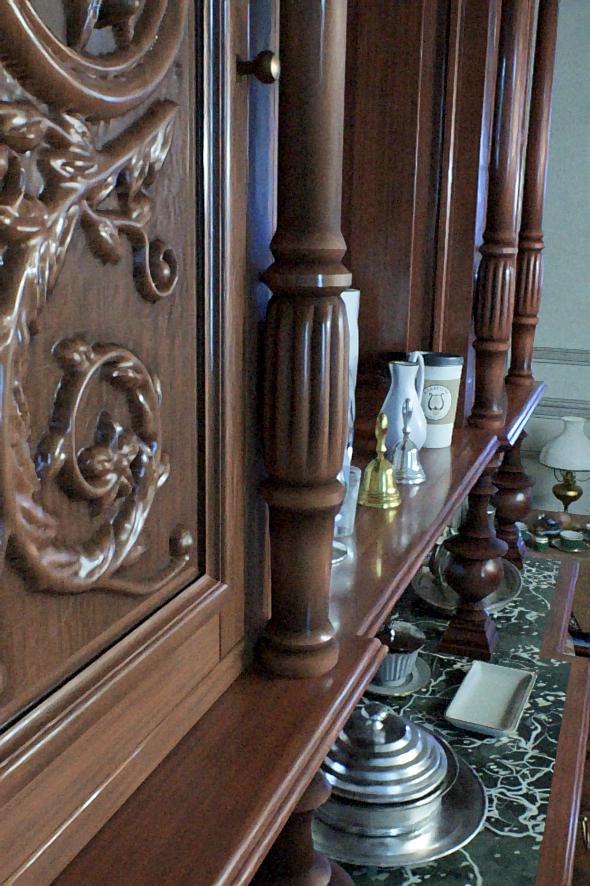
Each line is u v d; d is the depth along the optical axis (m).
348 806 1.129
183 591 0.591
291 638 0.720
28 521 0.427
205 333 0.584
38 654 0.457
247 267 0.660
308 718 0.665
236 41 0.605
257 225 0.669
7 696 0.436
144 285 0.512
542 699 1.555
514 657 1.704
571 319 3.977
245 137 0.633
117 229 0.477
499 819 1.238
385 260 1.606
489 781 1.322
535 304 2.027
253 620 0.740
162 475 0.547
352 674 0.732
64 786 0.496
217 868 0.509
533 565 2.169
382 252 1.605
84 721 0.472
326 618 0.734
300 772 0.613
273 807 0.569
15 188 0.398
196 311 0.580
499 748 1.407
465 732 1.449
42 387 0.438
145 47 0.479
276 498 0.693
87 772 0.517
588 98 3.771
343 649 0.773
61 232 0.426
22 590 0.440
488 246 1.553
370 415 1.683
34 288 0.410
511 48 1.482
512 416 1.734
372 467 1.168
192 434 0.595
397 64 1.529
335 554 0.975
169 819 0.550
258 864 0.532
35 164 0.417
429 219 1.571
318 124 0.634
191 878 0.501
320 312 0.659
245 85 0.625
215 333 0.589
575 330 3.981
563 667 1.669
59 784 0.491
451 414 1.468
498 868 1.144
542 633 1.807
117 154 0.468
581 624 3.571
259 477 0.722
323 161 0.640
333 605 0.862
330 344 0.670
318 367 0.665
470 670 1.605
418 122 1.538
